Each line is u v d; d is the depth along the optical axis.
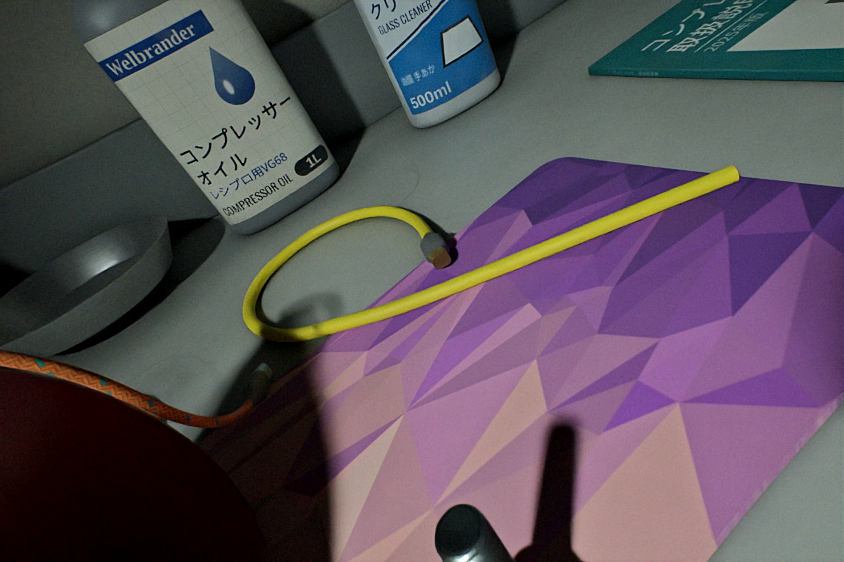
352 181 0.446
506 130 0.389
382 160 0.454
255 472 0.224
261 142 0.415
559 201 0.280
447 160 0.395
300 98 0.511
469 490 0.174
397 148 0.460
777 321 0.176
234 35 0.386
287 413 0.244
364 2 0.408
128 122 0.493
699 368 0.174
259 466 0.226
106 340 0.405
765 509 0.143
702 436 0.157
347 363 0.252
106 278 0.466
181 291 0.418
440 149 0.417
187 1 0.368
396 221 0.355
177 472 0.211
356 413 0.224
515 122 0.393
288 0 0.496
